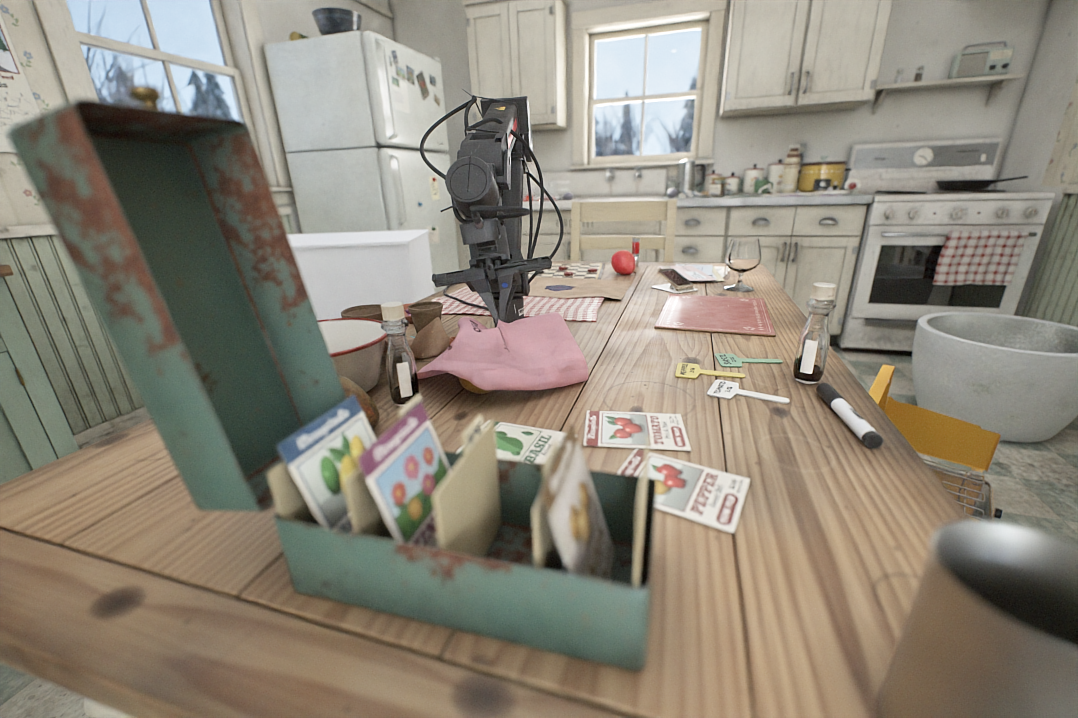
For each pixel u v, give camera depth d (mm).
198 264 345
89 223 257
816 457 474
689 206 2831
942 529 224
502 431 539
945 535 225
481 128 727
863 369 2579
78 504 439
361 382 637
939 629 202
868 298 2649
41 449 1387
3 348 1292
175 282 328
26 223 1668
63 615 322
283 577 348
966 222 2400
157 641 301
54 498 449
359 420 381
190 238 341
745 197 2737
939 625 202
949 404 1921
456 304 1130
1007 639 178
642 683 266
